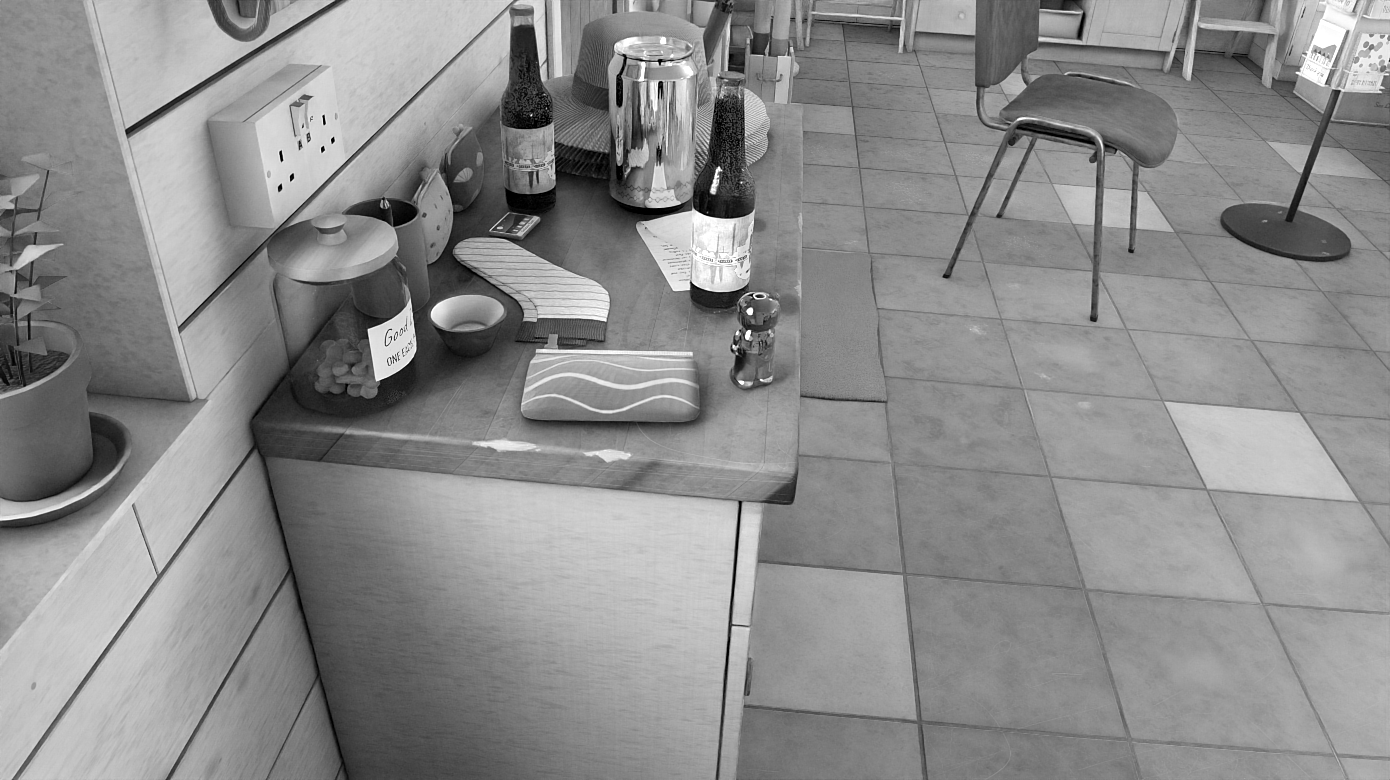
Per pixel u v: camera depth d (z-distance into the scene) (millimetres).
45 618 608
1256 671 1690
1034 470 2133
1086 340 2593
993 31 2522
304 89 817
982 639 1733
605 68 1311
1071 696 1636
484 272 1065
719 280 992
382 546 920
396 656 1003
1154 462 2172
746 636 943
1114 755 1541
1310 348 2610
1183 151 3816
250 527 869
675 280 1074
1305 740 1572
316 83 838
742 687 983
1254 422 2314
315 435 842
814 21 5169
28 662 595
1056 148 3771
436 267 1079
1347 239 3161
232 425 824
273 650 931
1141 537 1967
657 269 1095
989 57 2532
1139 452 2200
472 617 961
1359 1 2749
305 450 852
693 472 826
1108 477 2122
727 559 889
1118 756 1540
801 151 1409
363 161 1048
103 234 685
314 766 1045
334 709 1061
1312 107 4393
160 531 730
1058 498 2059
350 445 844
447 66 1298
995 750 1544
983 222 3177
